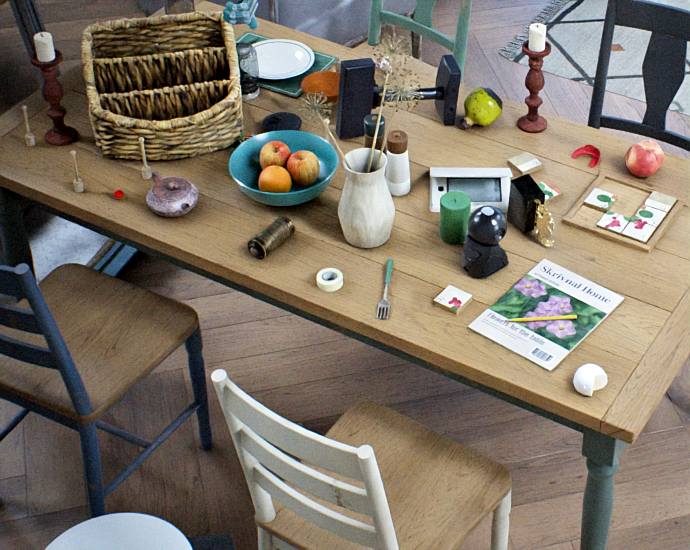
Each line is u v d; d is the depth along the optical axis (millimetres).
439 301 2990
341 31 4626
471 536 3455
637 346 2926
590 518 3002
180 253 3124
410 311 2982
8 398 3224
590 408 2779
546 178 3376
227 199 3260
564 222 3236
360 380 3863
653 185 3371
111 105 3315
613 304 3017
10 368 3211
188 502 3502
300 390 3824
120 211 3209
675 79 3804
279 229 3113
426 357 2910
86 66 3305
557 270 3099
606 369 2868
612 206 3290
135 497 3508
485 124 3505
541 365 2861
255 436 2651
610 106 4988
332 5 4591
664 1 5591
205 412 3558
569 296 3032
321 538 2866
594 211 3273
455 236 3150
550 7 5519
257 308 4076
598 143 3500
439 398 3821
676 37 3761
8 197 3430
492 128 3533
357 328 2967
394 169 3253
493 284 3062
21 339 3287
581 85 5089
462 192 3155
